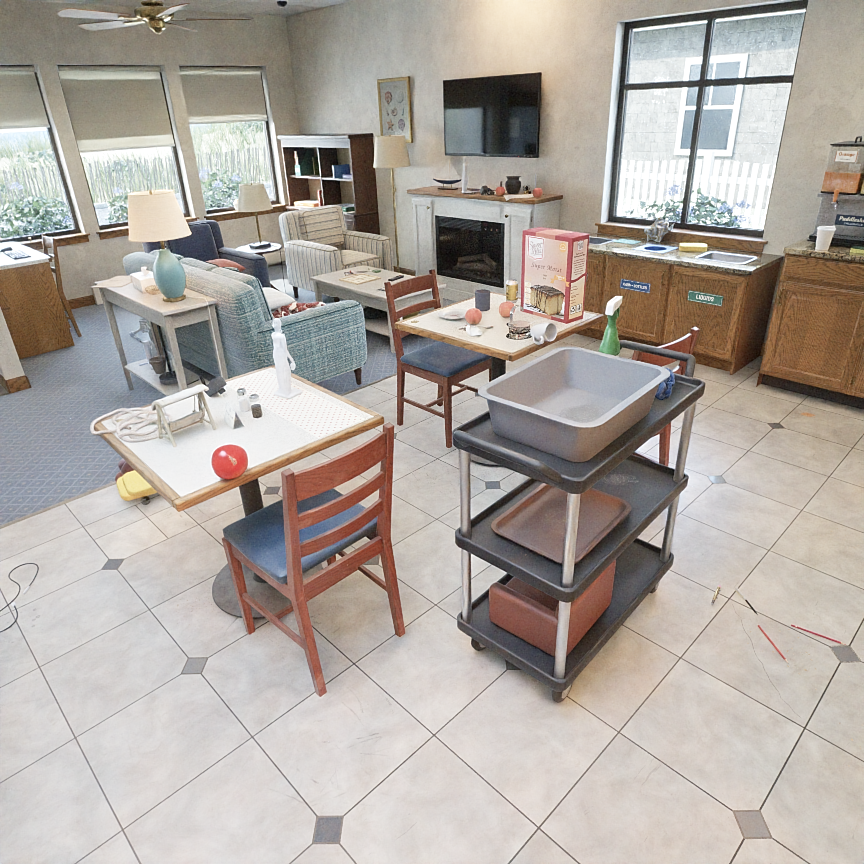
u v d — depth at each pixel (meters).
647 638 2.208
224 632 2.309
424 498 3.060
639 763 1.789
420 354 3.482
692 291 4.243
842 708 1.920
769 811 1.650
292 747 1.876
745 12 4.002
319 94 7.126
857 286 3.470
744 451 3.350
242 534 2.044
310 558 1.932
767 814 1.643
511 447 1.714
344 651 2.207
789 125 3.956
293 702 2.021
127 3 5.812
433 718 1.949
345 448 3.545
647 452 3.380
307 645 1.939
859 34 3.548
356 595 2.462
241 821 1.681
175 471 1.897
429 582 2.515
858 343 3.557
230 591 2.470
